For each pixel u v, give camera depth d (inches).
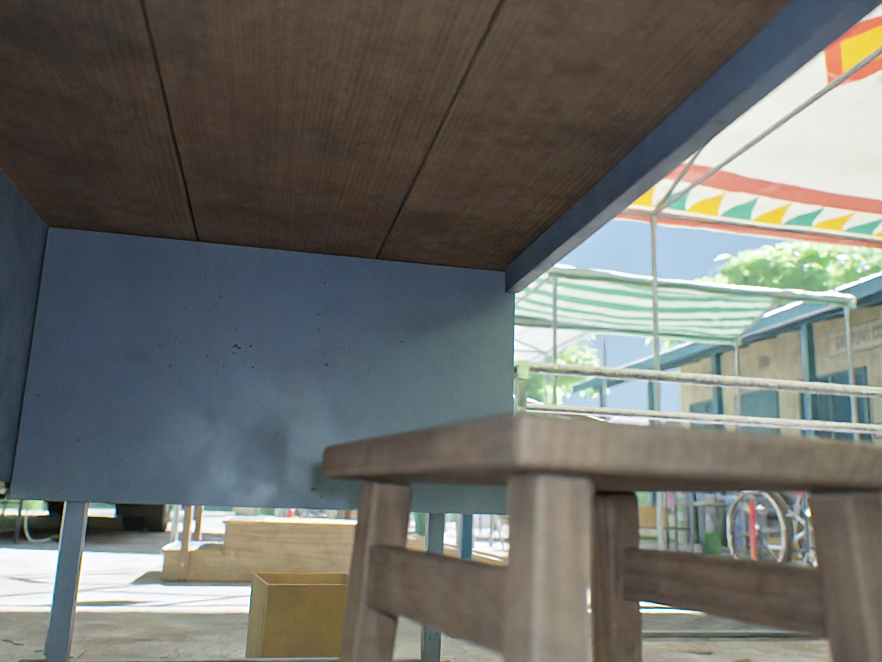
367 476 20.38
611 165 29.64
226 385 38.76
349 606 22.04
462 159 29.56
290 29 21.75
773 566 19.84
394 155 29.42
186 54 23.16
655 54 22.35
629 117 25.98
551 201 33.32
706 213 237.48
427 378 41.07
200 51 22.97
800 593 19.03
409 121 26.76
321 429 39.35
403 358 41.00
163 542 281.02
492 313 42.57
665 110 25.45
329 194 33.37
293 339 39.93
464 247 39.64
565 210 34.27
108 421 37.24
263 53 22.97
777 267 973.86
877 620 16.97
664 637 105.92
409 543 165.59
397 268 41.89
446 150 28.86
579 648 13.84
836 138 206.89
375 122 26.91
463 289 42.48
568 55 22.55
